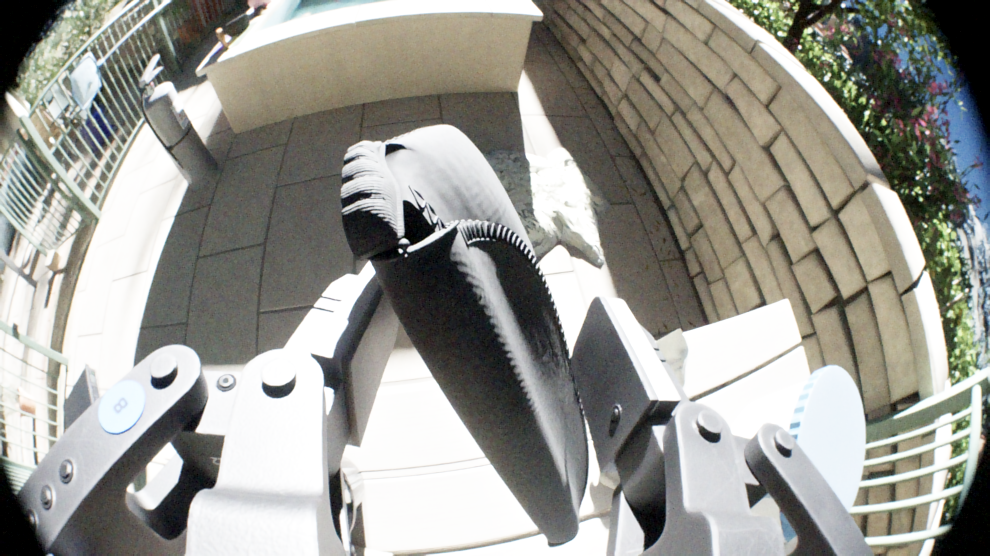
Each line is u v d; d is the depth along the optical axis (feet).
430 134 0.201
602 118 5.618
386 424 0.948
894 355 1.223
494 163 4.599
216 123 4.849
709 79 3.210
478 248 0.179
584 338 0.274
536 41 6.760
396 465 0.899
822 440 0.608
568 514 0.286
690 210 4.150
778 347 1.199
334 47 3.965
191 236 3.793
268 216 4.066
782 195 2.556
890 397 1.206
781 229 2.648
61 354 2.305
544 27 7.254
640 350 0.201
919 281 1.080
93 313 2.892
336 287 0.220
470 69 5.006
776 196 2.644
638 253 4.427
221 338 3.302
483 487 0.900
